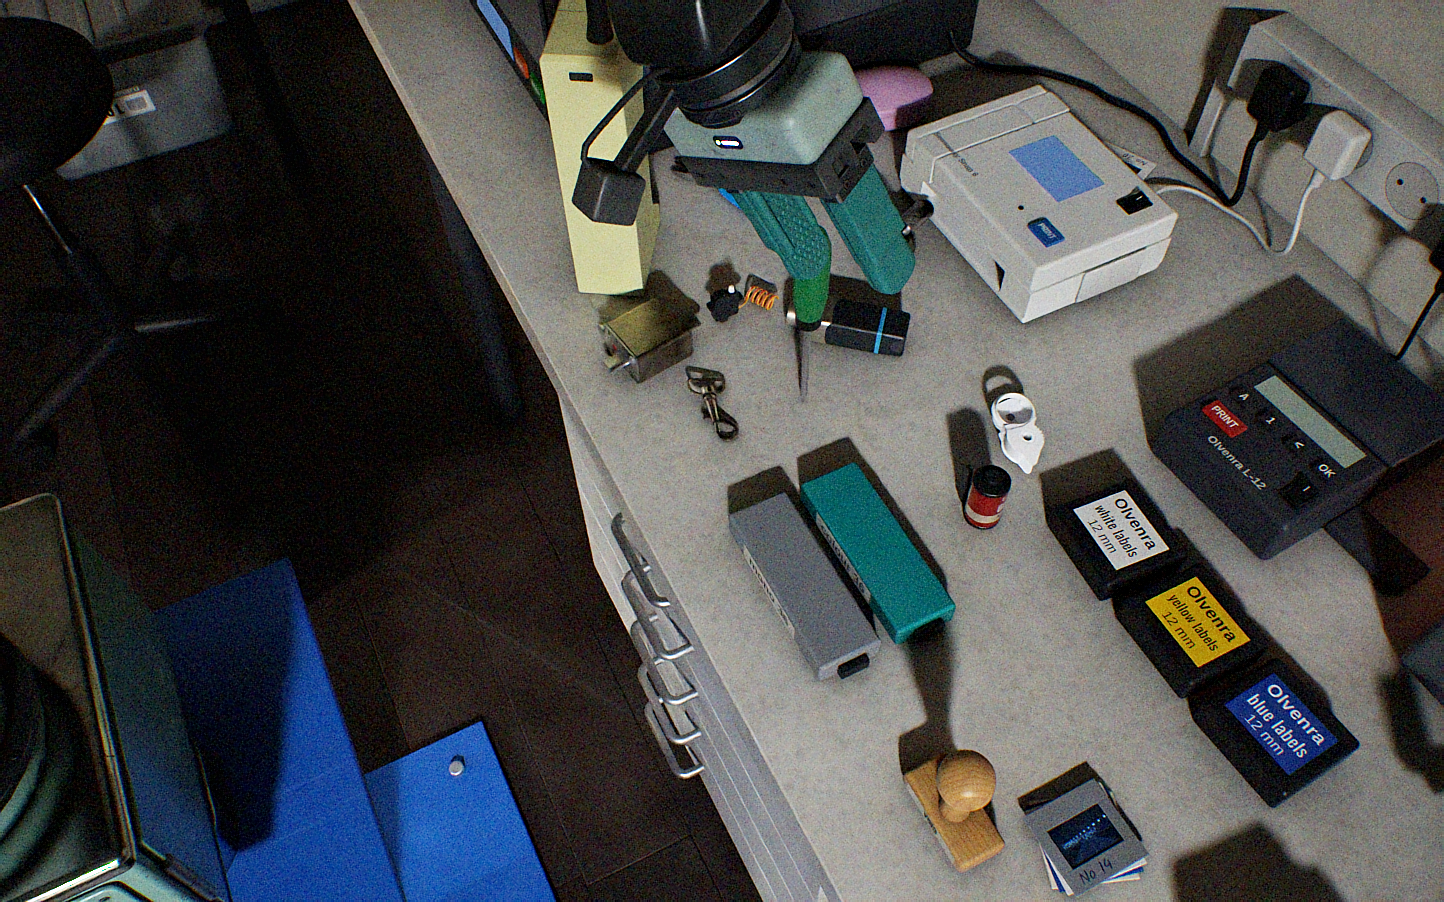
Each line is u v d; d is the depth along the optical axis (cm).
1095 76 107.1
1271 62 86.6
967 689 71.9
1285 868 65.2
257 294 200.7
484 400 185.9
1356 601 74.9
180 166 220.9
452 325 195.5
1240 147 97.5
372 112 229.1
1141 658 72.9
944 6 104.2
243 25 193.7
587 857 143.2
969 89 106.3
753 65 51.1
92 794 60.6
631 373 86.7
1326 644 73.2
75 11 208.8
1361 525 77.1
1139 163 99.6
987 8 113.6
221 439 182.4
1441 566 76.3
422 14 115.1
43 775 61.2
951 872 65.5
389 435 182.2
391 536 171.2
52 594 67.6
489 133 104.1
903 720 70.9
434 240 207.6
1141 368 86.6
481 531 171.4
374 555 169.3
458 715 154.5
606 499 126.1
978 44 110.3
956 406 84.9
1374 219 88.0
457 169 101.4
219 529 172.6
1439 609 74.5
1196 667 69.9
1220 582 76.0
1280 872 65.1
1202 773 68.5
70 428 184.4
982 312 90.3
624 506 81.9
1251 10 91.0
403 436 182.0
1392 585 74.7
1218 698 68.7
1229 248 93.8
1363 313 89.4
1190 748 69.4
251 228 210.4
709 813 146.1
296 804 84.4
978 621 74.7
